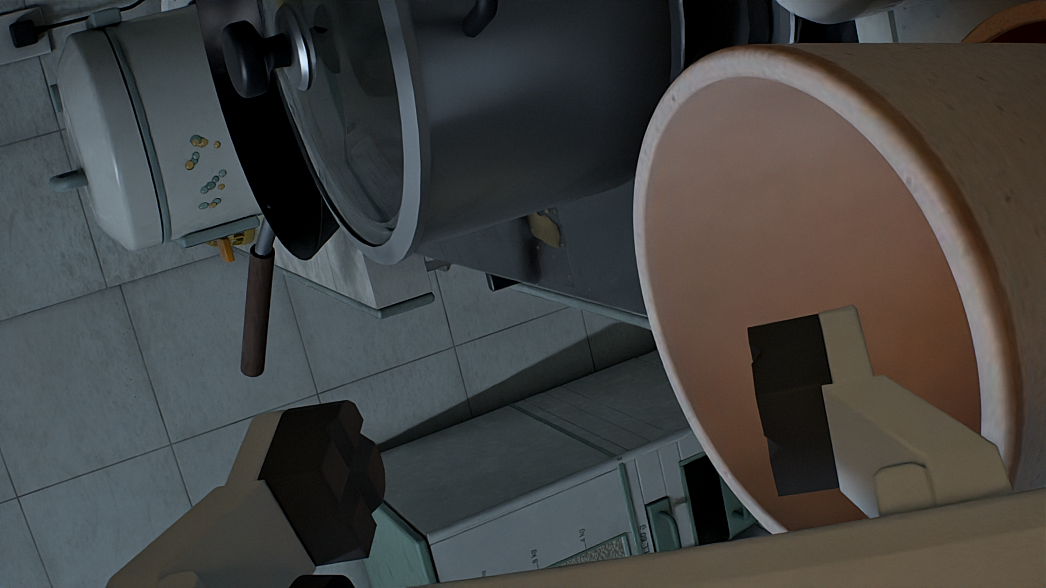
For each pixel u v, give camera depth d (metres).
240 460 0.158
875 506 0.139
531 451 1.799
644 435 1.760
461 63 0.440
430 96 0.439
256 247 0.999
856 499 0.143
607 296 0.731
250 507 0.151
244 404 1.844
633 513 1.715
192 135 1.183
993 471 0.116
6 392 1.677
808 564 0.104
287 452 0.157
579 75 0.468
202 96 1.184
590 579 0.111
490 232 0.875
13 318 1.670
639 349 2.158
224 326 1.814
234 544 0.150
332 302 1.888
